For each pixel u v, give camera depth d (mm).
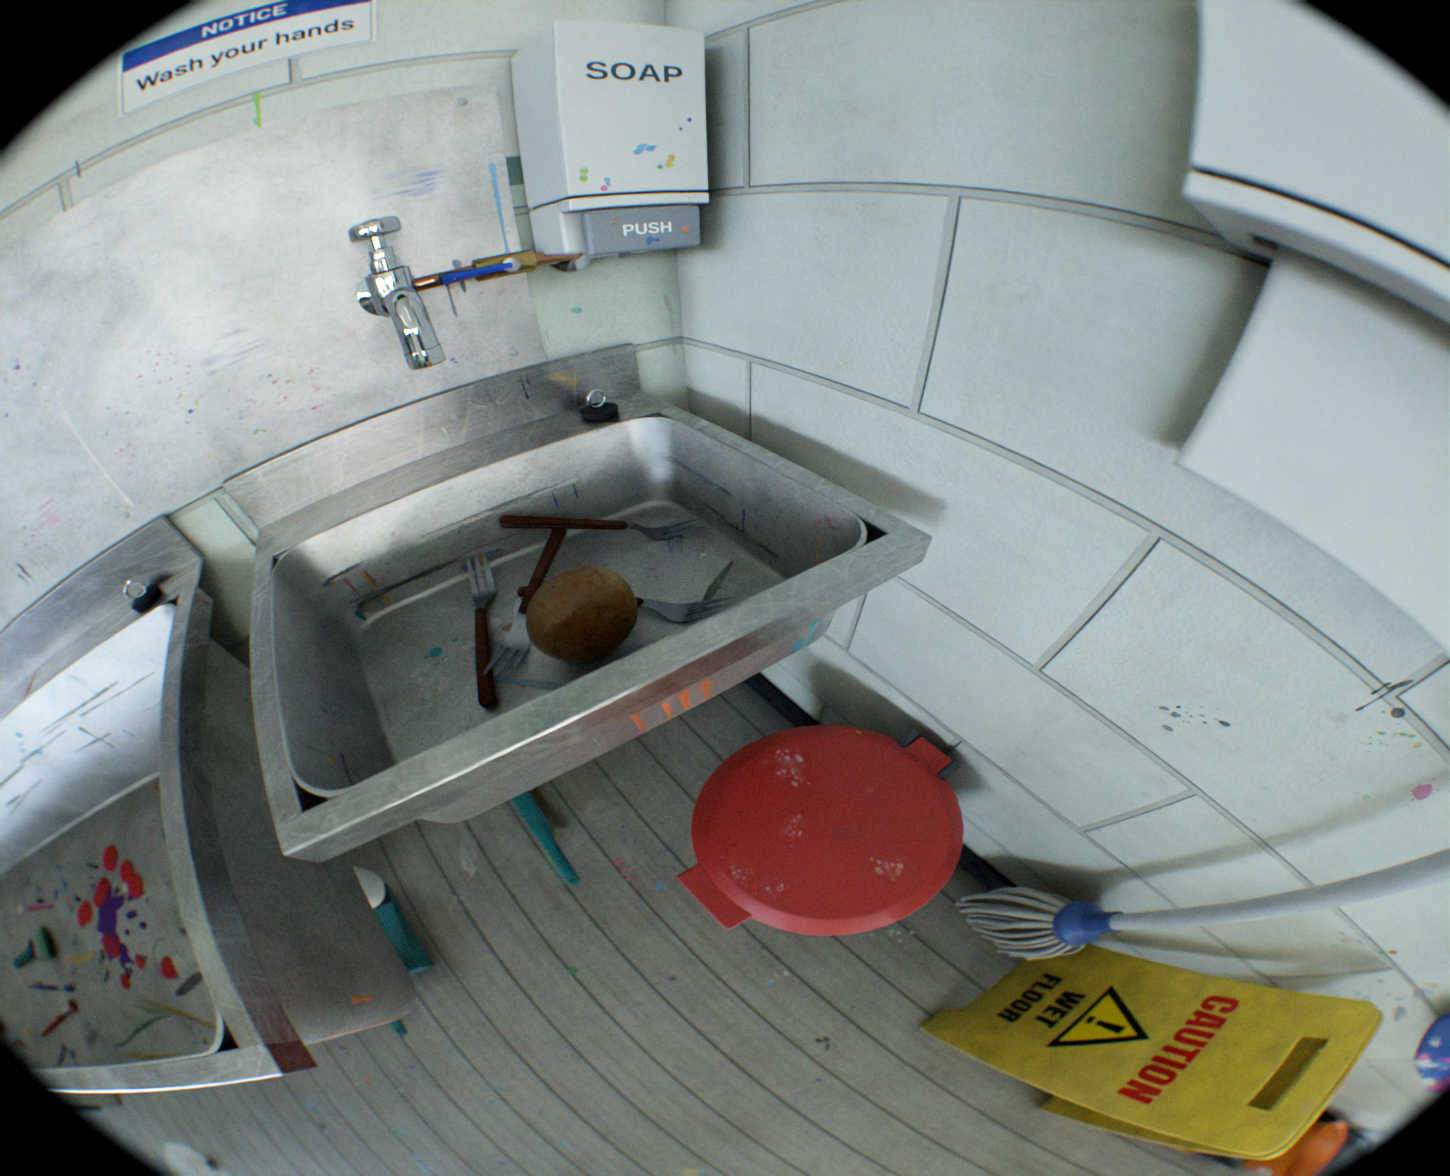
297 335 275
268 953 151
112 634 256
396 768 204
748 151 266
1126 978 390
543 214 288
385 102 146
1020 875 615
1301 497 138
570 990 584
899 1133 356
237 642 417
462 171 242
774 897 440
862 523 341
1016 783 512
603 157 232
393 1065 398
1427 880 79
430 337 245
